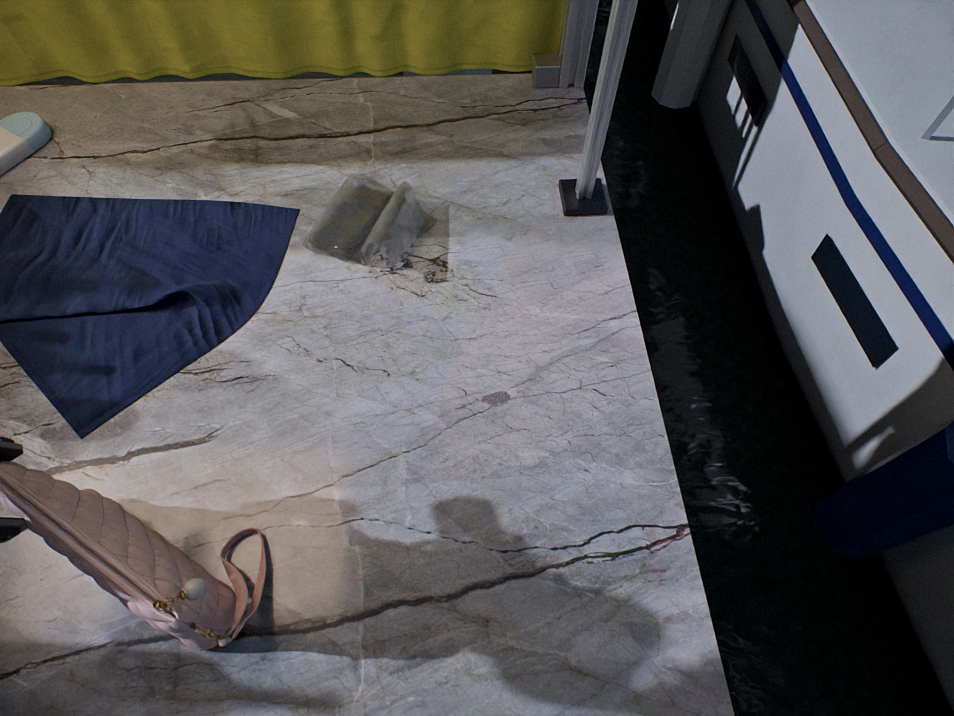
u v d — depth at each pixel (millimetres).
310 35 904
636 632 566
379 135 888
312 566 587
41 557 583
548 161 872
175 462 634
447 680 542
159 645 549
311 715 525
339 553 593
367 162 860
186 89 926
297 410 667
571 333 728
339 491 624
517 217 817
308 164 855
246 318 723
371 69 947
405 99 929
